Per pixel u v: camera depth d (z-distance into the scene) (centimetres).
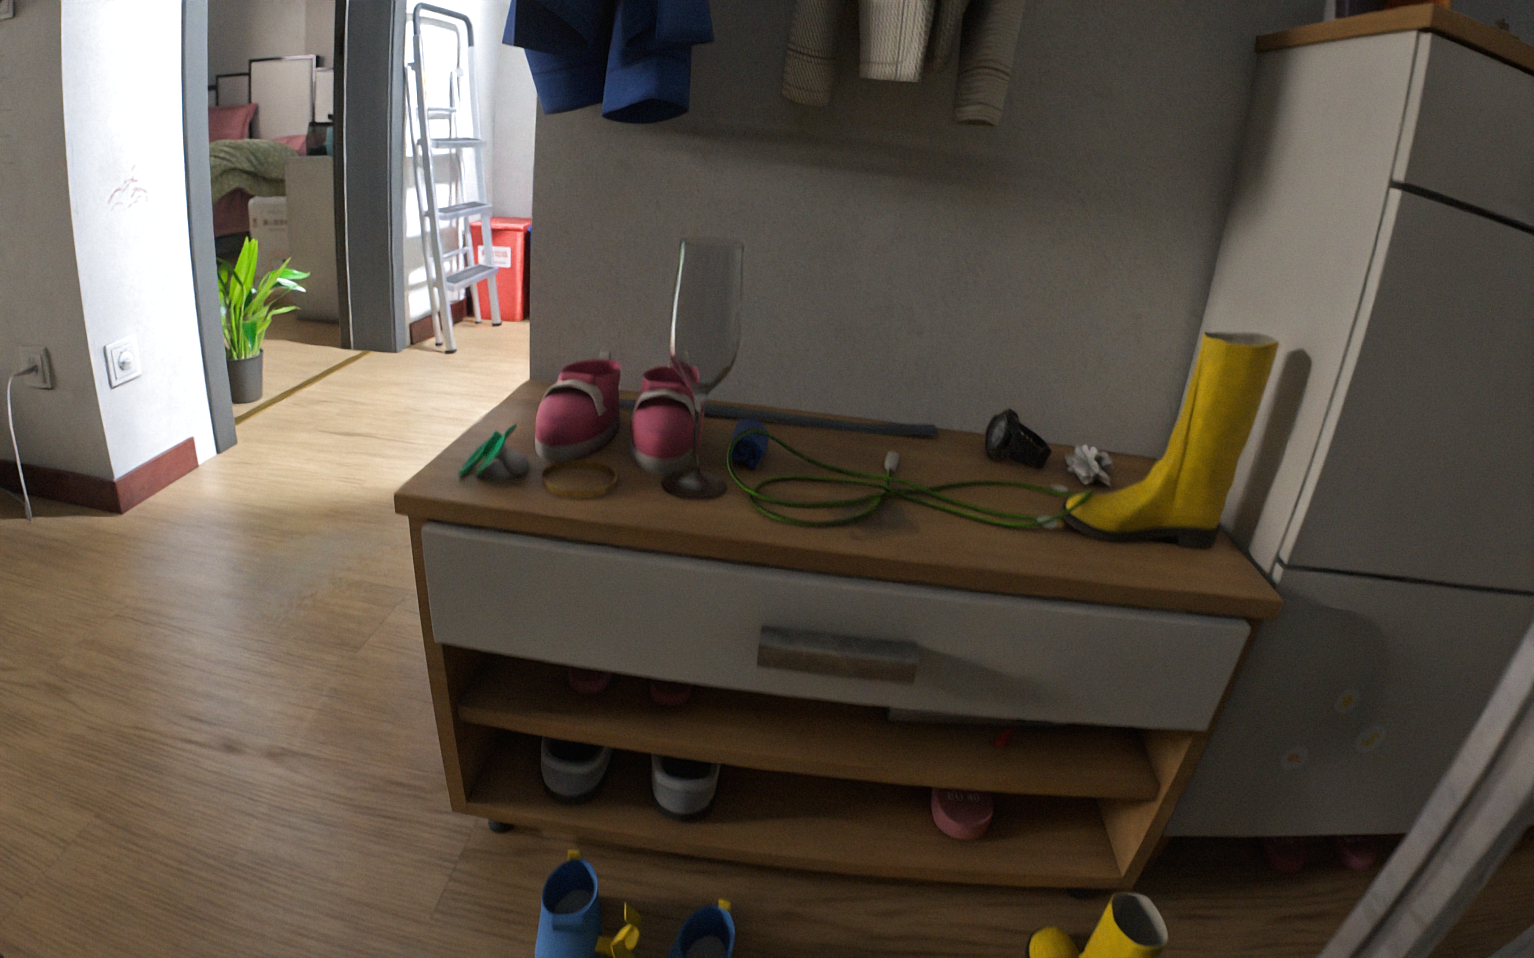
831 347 92.4
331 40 500.1
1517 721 27.4
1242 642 63.5
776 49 79.3
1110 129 79.9
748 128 82.9
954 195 84.4
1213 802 77.5
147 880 68.0
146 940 61.7
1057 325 89.3
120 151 119.6
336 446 176.4
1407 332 56.1
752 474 75.7
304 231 265.1
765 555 64.1
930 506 72.9
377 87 212.4
